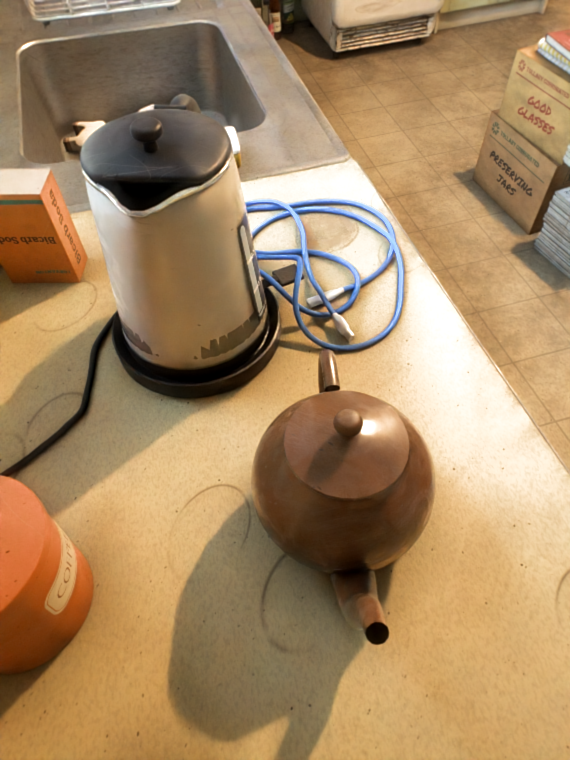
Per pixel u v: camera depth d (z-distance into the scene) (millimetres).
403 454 374
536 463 500
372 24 2859
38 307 634
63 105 1151
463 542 458
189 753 376
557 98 1794
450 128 2544
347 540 367
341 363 575
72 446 522
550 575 441
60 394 559
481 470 497
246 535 465
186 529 469
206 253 447
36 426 536
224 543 461
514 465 500
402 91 2761
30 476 504
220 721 386
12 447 523
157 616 428
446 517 471
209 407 545
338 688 396
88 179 415
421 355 579
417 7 2810
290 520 376
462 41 3071
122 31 1090
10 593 328
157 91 1183
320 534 369
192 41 1135
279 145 834
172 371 536
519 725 382
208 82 1193
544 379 1673
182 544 462
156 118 446
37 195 563
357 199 746
